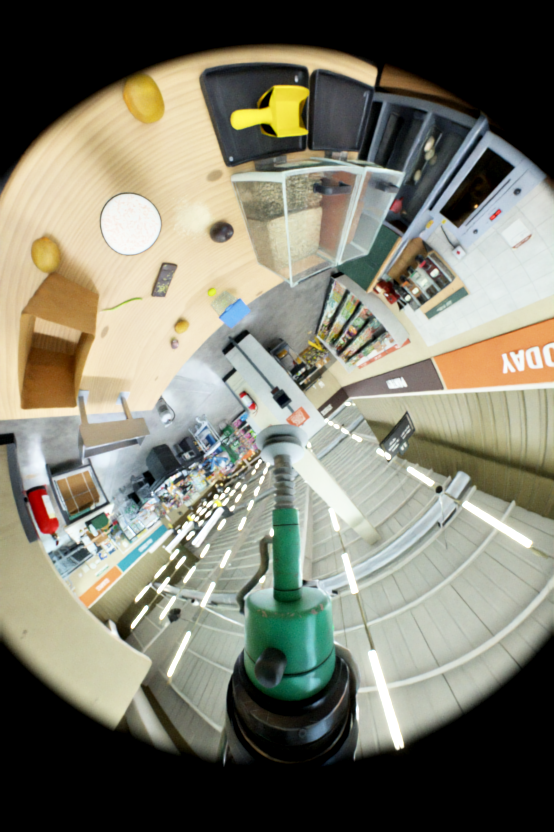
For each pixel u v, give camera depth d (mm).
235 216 167
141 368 433
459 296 503
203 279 336
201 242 200
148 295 235
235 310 462
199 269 287
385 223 435
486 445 799
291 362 6632
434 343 1381
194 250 212
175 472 2974
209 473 5096
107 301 141
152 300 261
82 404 206
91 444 179
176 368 637
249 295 566
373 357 3588
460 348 892
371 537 2846
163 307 317
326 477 3000
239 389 3156
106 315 163
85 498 593
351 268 1448
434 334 1275
